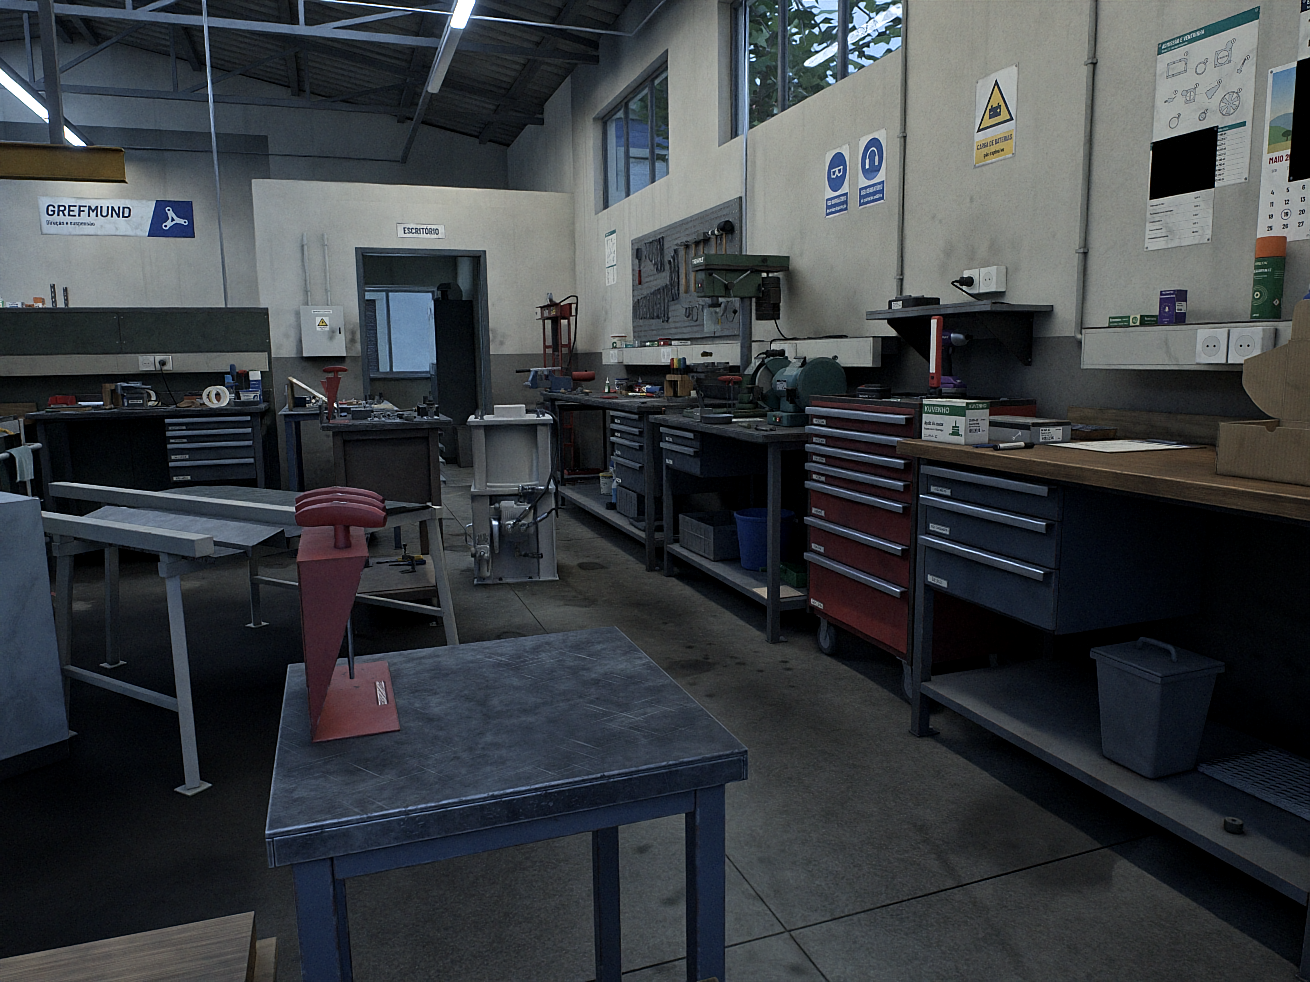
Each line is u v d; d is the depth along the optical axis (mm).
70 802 2340
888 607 2953
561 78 8380
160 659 3482
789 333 4501
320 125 10154
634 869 2014
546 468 4588
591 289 7802
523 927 1810
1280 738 2224
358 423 3628
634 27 6349
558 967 1689
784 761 2544
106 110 9419
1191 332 2259
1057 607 2153
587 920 1831
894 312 3234
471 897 1914
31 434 5232
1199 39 2304
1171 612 2289
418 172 10588
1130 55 2508
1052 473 2038
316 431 7685
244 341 5615
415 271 10732
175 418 5048
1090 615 2192
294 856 671
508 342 8145
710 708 2938
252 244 10085
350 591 809
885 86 3607
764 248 4696
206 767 2543
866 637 3127
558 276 8218
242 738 2739
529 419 4519
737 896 1907
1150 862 2003
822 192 4117
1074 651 2856
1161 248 2458
